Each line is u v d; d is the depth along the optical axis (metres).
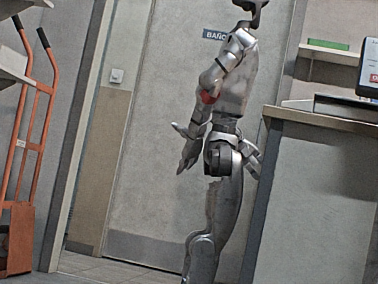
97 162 4.618
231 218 2.367
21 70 2.863
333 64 3.322
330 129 1.841
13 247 3.055
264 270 1.831
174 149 4.608
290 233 1.830
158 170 4.611
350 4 3.337
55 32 3.563
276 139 1.853
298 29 3.356
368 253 1.692
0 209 2.989
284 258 1.826
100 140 4.630
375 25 3.308
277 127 1.856
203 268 2.350
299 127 1.854
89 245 4.566
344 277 1.796
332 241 1.811
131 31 4.672
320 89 3.320
